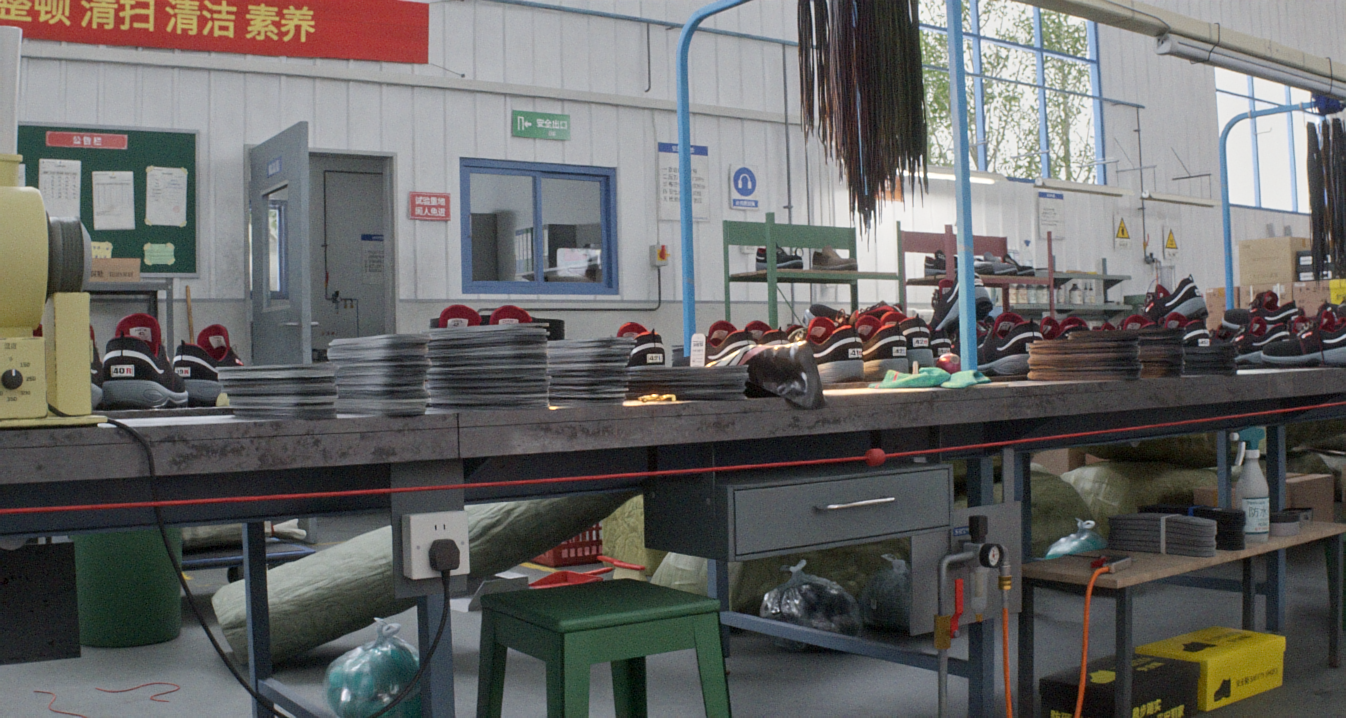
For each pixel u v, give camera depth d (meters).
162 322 6.609
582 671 1.861
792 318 8.929
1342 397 3.633
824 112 2.955
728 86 8.752
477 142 7.668
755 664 3.496
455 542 1.749
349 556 3.673
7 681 3.316
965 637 3.719
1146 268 11.380
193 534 4.376
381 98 7.335
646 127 8.347
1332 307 4.629
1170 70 11.736
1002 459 2.519
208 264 6.768
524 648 1.951
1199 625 3.678
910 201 9.697
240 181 6.877
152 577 3.834
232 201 6.850
